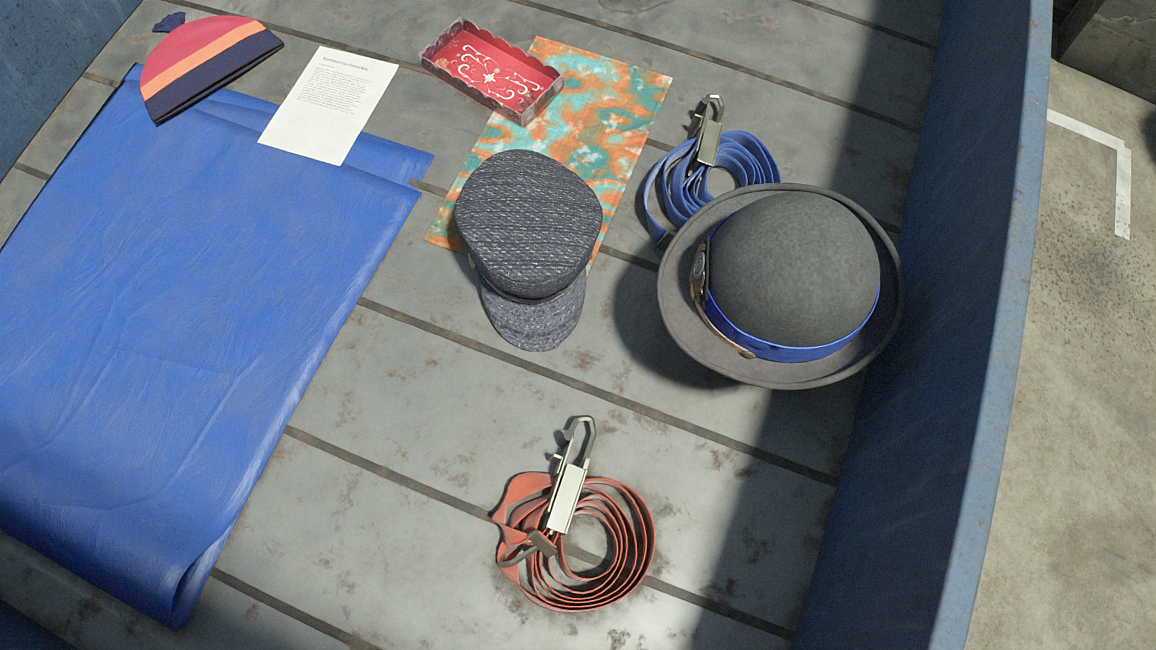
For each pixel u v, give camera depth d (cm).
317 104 115.2
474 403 97.1
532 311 98.2
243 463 93.2
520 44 120.1
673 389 98.1
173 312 101.3
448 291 103.1
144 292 102.4
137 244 105.4
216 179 109.6
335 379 98.1
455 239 105.9
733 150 108.6
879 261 85.1
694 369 99.1
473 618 87.1
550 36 120.8
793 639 85.9
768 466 94.3
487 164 100.8
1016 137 71.5
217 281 103.1
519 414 96.6
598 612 87.5
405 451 94.6
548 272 92.0
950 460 62.1
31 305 101.5
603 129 113.4
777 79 117.8
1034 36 76.2
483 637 86.3
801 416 96.8
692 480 93.6
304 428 95.6
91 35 116.8
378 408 96.7
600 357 99.7
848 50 120.8
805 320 74.5
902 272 81.8
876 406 89.1
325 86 116.6
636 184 109.9
